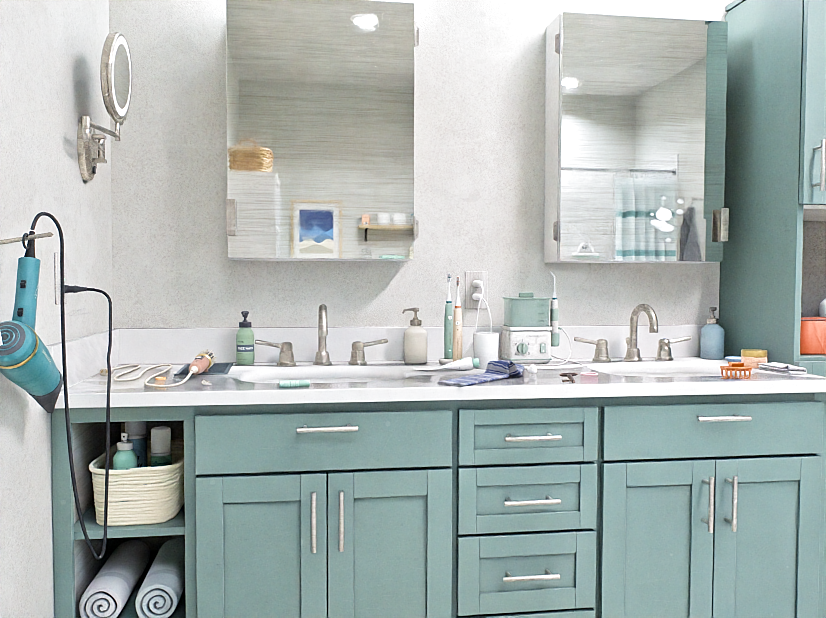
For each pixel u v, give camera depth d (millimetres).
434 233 2165
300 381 1605
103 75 1657
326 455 1608
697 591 1752
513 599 1685
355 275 2136
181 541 1885
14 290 1356
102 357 1861
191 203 2060
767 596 1788
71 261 1684
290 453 1596
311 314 2122
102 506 1612
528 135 2194
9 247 1333
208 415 1577
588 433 1695
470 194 2176
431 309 2173
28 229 1425
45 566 1511
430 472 1644
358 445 1617
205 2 2043
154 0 2023
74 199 1707
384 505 1639
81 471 1688
